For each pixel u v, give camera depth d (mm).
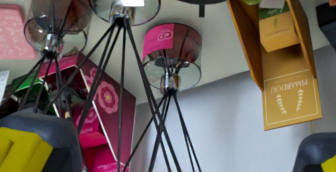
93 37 863
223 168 892
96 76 531
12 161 66
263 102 743
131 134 979
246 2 720
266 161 846
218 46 865
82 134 927
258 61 767
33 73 959
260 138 878
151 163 625
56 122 72
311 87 712
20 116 73
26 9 805
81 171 77
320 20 737
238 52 877
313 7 762
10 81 1004
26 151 68
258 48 787
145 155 1022
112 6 641
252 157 868
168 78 778
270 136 868
